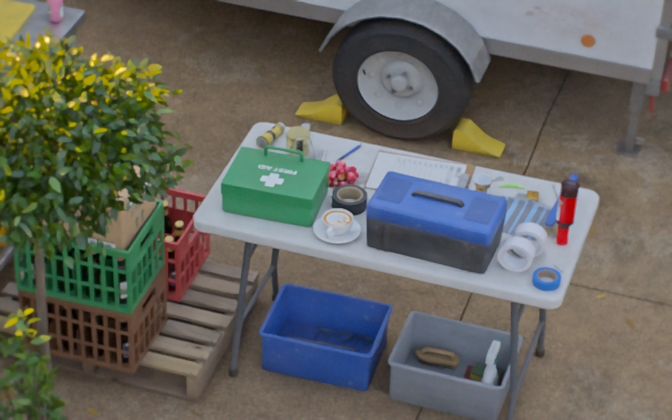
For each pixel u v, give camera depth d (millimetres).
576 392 6383
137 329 6104
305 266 6887
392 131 7531
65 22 6534
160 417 6205
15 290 6507
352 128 7632
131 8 8339
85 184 4616
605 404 6339
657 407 6337
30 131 4551
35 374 5011
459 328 6398
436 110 7396
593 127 7705
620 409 6322
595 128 7699
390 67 7395
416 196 5744
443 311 6707
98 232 4713
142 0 8399
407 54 7279
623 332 6650
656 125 7735
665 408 6334
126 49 8059
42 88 4882
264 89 7844
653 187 7376
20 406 5037
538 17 7216
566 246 5856
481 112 7764
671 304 6788
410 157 6212
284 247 5844
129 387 6319
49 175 4495
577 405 6330
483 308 6729
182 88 7826
